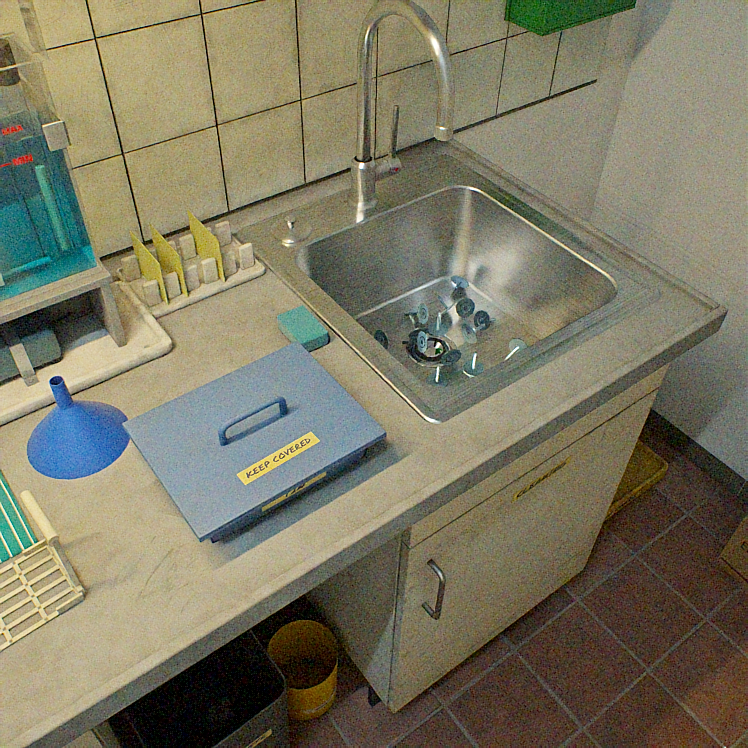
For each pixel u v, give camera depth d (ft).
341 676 5.341
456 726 5.116
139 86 3.422
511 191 4.404
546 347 3.454
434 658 4.658
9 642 2.426
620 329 3.562
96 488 2.868
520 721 5.148
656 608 5.754
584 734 5.094
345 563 2.748
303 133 4.136
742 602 5.803
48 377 3.256
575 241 4.042
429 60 4.365
